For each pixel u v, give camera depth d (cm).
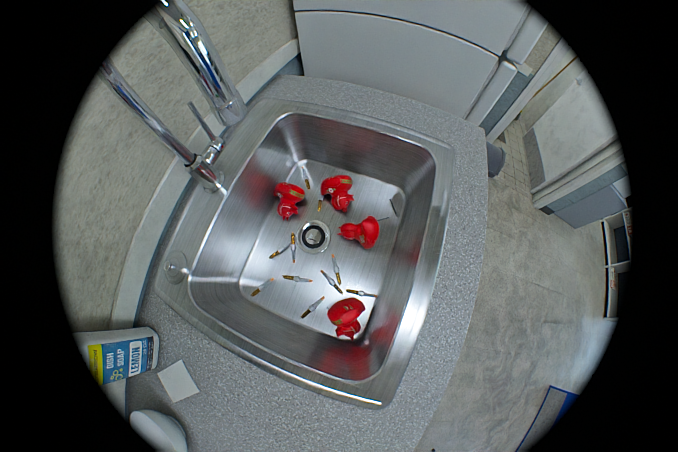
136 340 18.8
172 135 20.0
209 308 28.7
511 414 77.1
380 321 34.9
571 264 113.6
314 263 46.2
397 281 35.2
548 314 101.8
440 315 26.7
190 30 5.1
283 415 21.6
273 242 47.8
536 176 128.5
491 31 21.8
